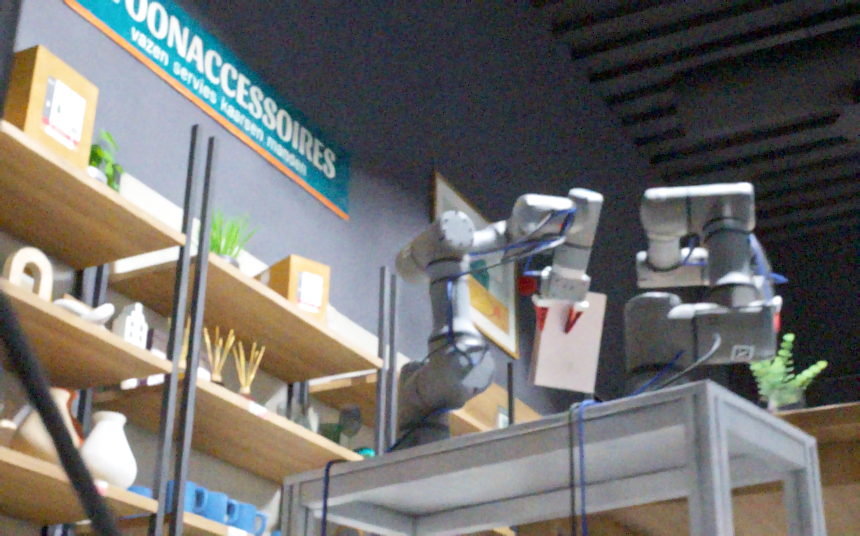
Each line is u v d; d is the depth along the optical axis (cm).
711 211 199.1
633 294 817.0
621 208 827.4
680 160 902.2
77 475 85.1
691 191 201.5
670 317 186.5
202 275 337.4
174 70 406.6
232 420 353.6
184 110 409.4
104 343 299.8
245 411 345.9
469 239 212.9
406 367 216.2
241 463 394.2
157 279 353.6
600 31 760.4
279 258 444.6
